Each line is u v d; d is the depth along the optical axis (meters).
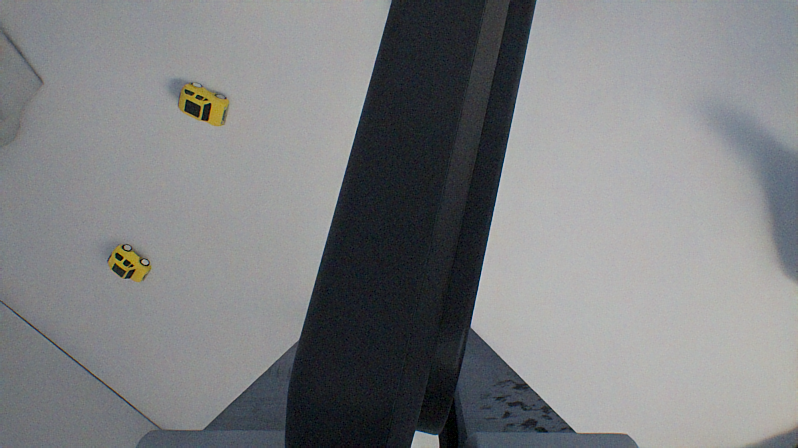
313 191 0.499
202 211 0.544
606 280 0.460
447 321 0.052
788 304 0.427
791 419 0.468
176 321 0.621
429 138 0.051
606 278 0.459
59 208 0.595
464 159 0.052
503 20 0.057
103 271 0.618
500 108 0.057
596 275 0.460
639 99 0.393
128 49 0.488
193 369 0.648
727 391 0.473
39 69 0.523
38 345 0.687
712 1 0.357
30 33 0.509
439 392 0.053
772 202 0.399
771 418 0.473
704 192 0.409
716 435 0.495
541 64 0.401
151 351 0.655
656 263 0.442
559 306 0.482
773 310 0.432
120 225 0.581
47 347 0.692
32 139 0.563
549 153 0.427
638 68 0.385
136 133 0.525
